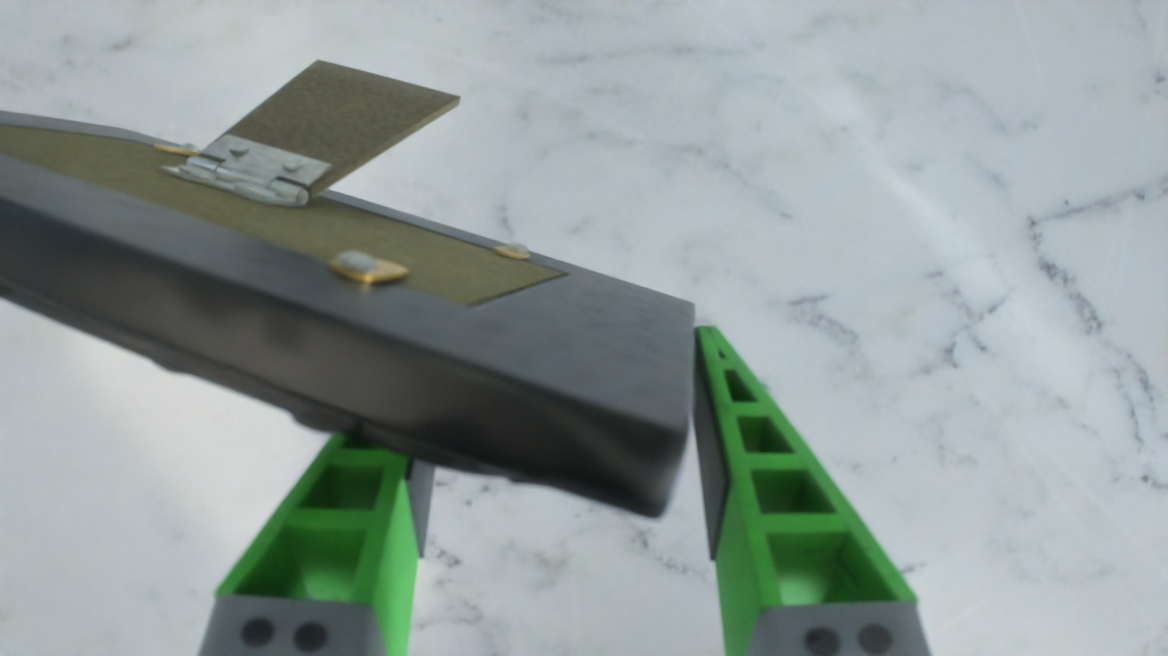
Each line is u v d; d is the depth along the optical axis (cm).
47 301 9.8
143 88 33.1
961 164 34.9
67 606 35.1
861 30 34.2
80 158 14.8
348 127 20.0
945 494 36.3
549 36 33.7
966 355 35.7
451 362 8.3
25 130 16.7
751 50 34.1
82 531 34.8
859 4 34.1
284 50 33.3
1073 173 35.1
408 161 34.0
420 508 14.0
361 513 12.3
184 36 33.0
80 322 9.8
